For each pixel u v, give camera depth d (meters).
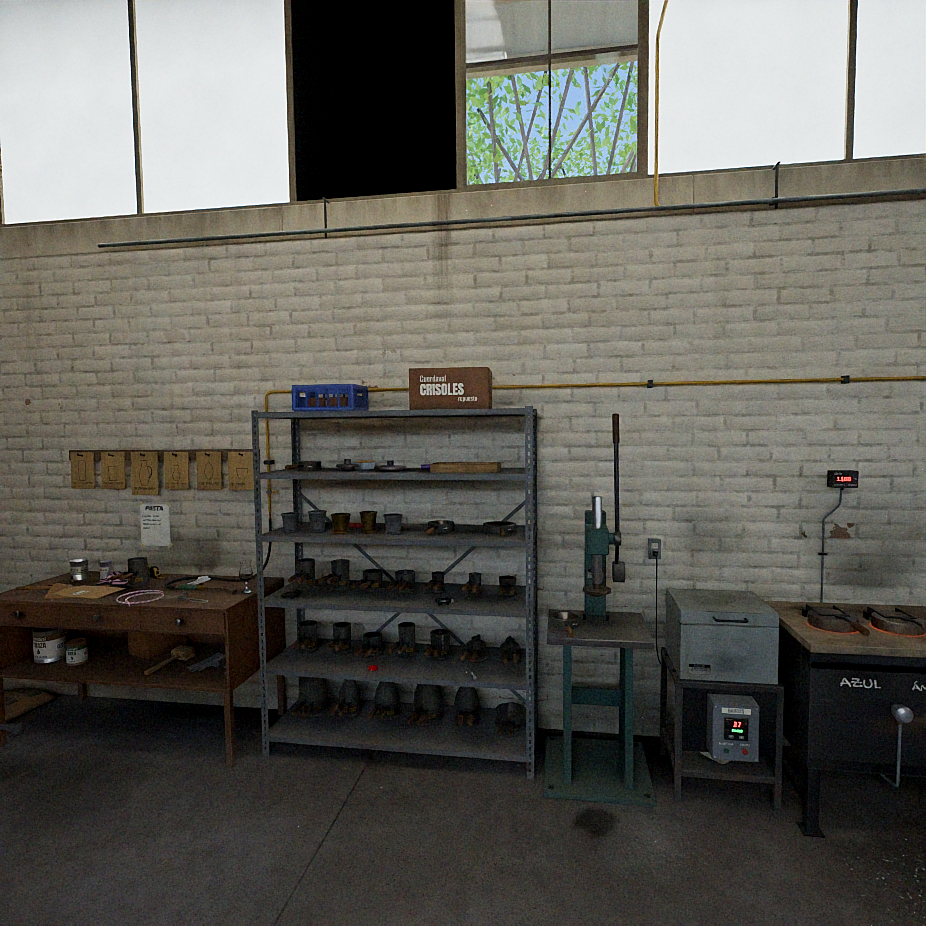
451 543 3.011
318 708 3.480
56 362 3.898
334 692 3.729
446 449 3.516
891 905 2.208
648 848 2.520
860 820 2.684
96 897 2.286
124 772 3.123
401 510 3.581
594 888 2.305
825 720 2.554
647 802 2.792
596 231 3.295
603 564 3.119
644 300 3.276
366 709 3.545
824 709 2.552
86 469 3.856
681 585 3.344
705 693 2.773
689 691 2.784
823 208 3.105
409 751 3.121
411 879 2.361
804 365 3.171
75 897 2.287
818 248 3.119
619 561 3.089
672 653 2.991
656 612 3.253
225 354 3.707
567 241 3.326
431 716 3.355
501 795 2.894
